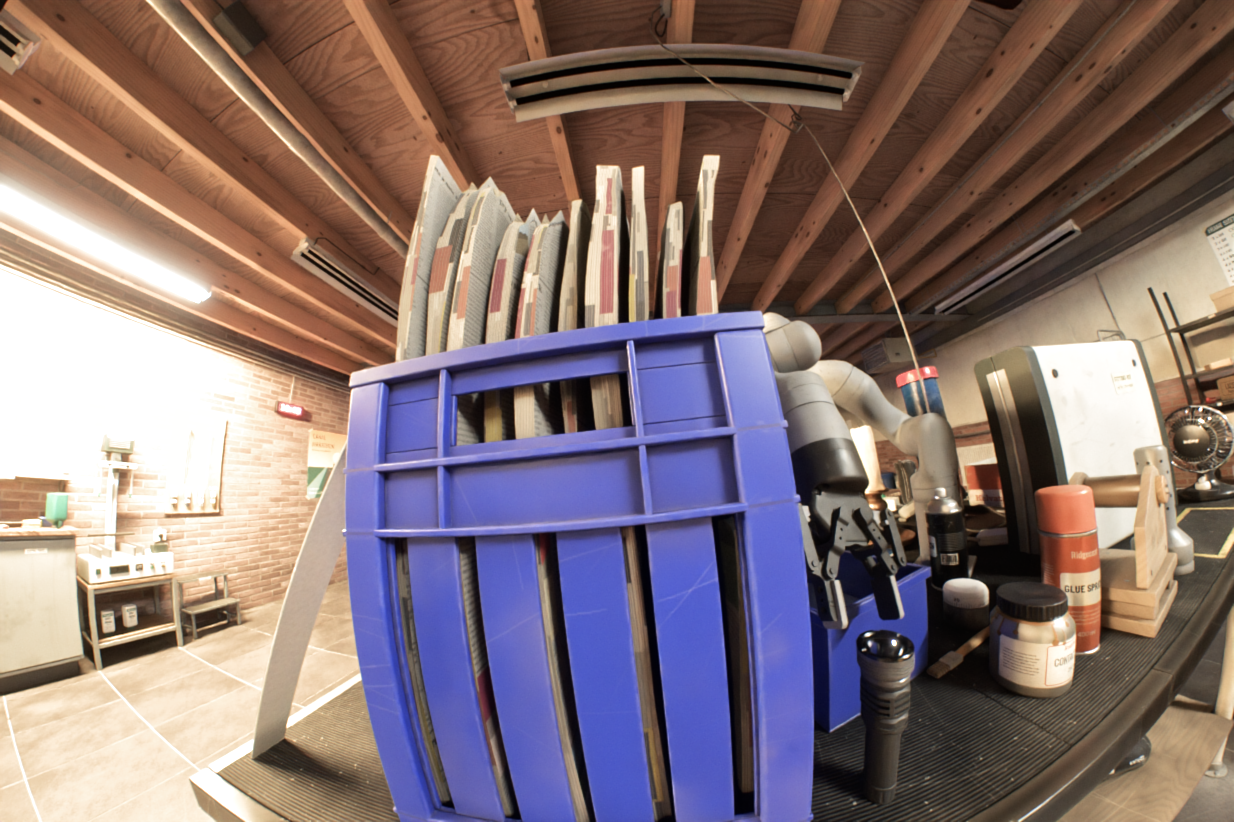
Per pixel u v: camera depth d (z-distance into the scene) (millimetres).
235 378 1839
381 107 888
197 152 564
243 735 559
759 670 127
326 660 1232
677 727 129
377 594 140
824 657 222
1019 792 78
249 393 1977
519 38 784
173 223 835
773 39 821
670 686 134
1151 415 252
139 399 1035
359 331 2575
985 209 1527
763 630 129
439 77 852
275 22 407
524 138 1228
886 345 3583
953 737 146
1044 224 1271
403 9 568
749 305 3123
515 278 223
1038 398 314
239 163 762
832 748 185
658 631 140
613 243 202
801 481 260
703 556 146
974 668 205
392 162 1161
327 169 847
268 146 809
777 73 834
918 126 1087
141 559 804
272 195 978
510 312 213
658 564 147
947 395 3612
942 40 575
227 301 1581
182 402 1366
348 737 203
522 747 129
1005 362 367
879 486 673
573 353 171
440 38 709
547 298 217
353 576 143
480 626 164
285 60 541
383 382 169
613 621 142
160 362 1185
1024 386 337
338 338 2437
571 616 144
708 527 149
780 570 135
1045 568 196
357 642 135
